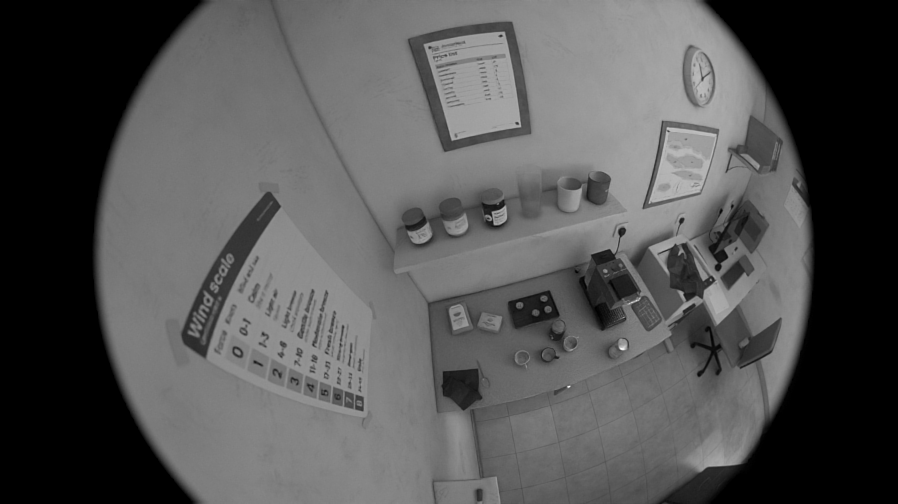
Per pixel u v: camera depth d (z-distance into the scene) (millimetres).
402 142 591
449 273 1048
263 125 277
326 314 403
